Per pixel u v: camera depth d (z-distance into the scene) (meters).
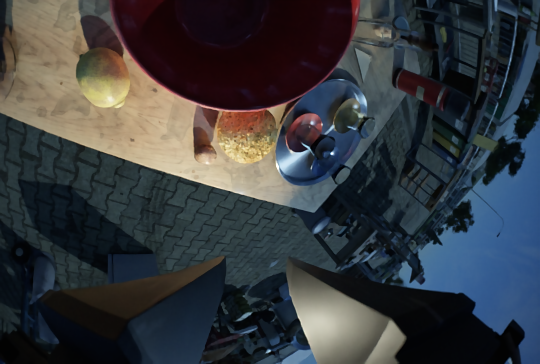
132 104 0.261
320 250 3.673
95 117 0.234
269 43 0.281
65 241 0.966
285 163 0.518
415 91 0.472
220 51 0.272
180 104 0.306
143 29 0.148
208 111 0.340
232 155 0.342
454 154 3.135
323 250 3.782
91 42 0.165
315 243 3.258
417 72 0.578
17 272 0.686
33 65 0.116
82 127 0.227
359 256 2.374
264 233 2.210
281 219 2.199
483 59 0.977
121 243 1.293
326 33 0.233
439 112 2.578
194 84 0.204
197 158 0.359
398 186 4.011
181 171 0.385
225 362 6.571
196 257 1.882
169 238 1.535
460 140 2.511
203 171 0.413
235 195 1.619
